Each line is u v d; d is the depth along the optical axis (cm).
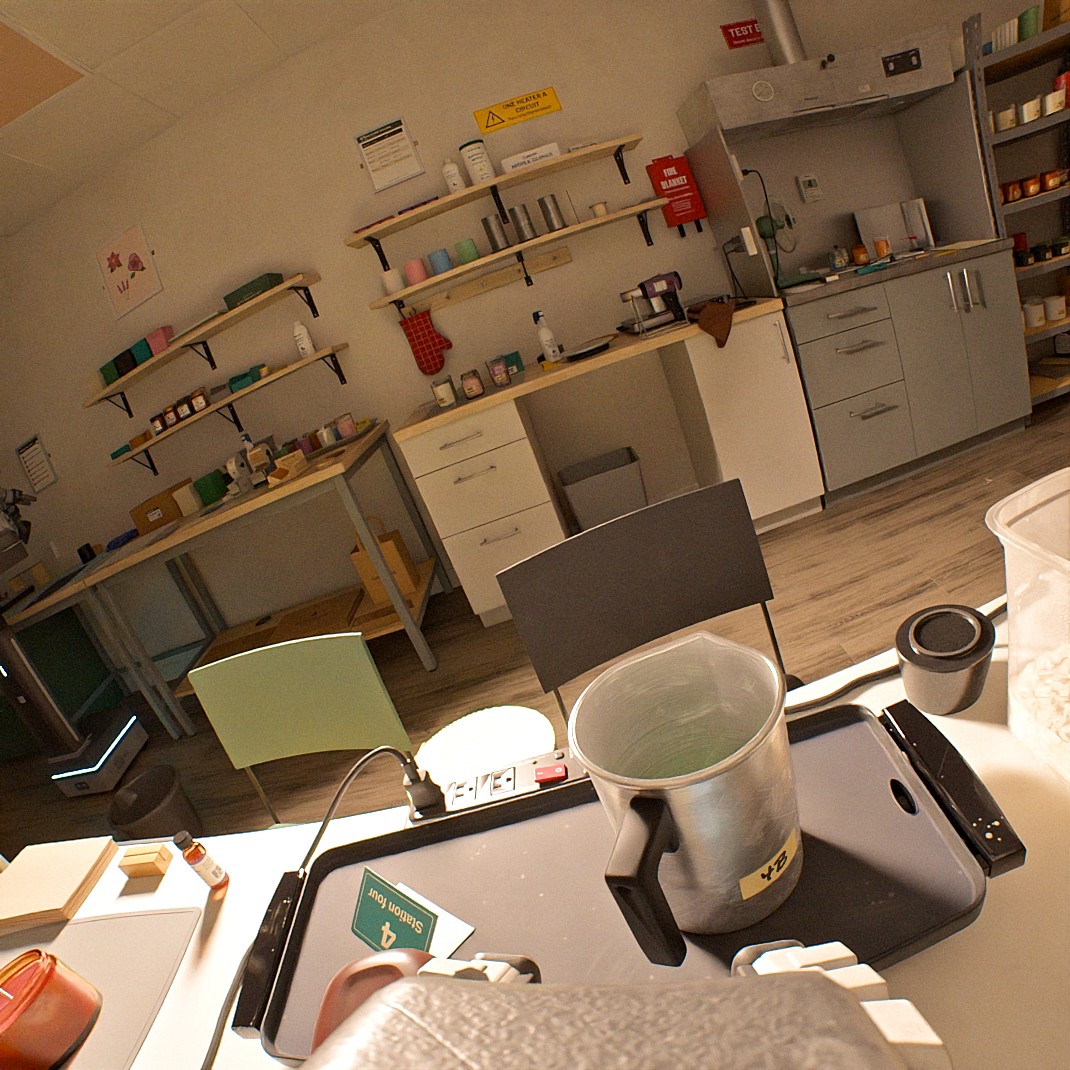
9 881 64.9
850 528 222.9
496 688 216.5
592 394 281.0
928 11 210.6
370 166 241.7
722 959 31.4
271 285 241.9
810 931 30.6
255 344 270.2
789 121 205.3
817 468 231.3
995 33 183.3
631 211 232.0
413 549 307.2
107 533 303.3
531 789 55.3
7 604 267.1
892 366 216.2
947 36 177.5
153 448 286.8
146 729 281.9
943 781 34.7
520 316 268.5
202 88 210.9
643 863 25.8
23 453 283.9
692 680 38.7
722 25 216.3
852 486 240.6
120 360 251.9
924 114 207.9
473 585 247.8
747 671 35.1
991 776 38.4
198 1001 43.2
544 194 249.0
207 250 252.8
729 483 98.2
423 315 260.9
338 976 19.8
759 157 240.0
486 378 278.2
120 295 256.5
